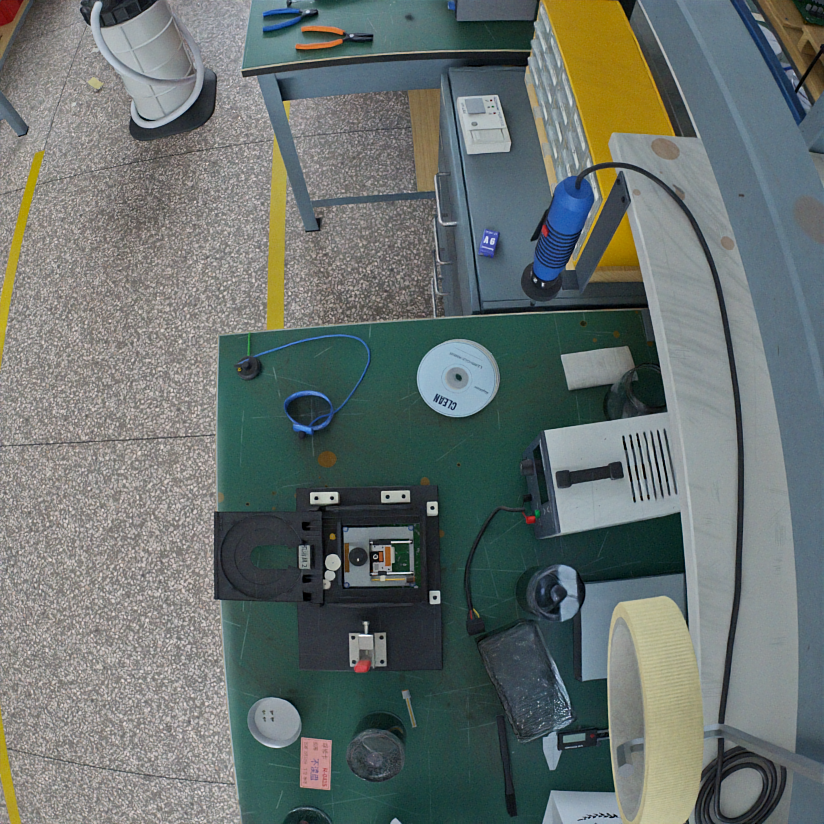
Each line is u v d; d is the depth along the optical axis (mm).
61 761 1483
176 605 1612
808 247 137
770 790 344
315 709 847
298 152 1972
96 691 1546
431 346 984
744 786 349
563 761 811
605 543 896
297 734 815
